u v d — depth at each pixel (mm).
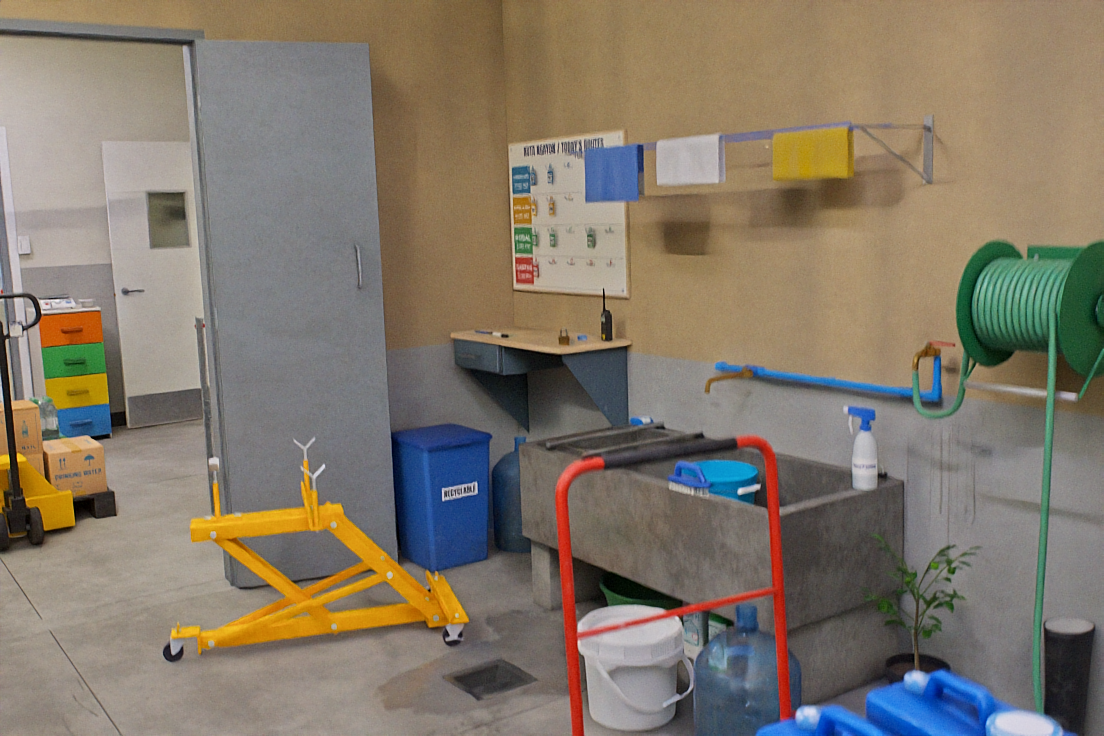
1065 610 2990
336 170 4348
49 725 3293
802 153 3333
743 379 3912
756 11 3670
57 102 7634
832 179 3485
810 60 3504
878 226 3359
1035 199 2931
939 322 3217
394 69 4638
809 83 3518
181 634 3716
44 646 3912
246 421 4348
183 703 3412
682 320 4145
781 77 3611
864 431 3272
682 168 3525
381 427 4538
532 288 4920
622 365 4434
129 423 7955
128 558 4904
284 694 3451
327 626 3841
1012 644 3136
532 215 4856
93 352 7521
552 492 3915
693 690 3379
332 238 4375
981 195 3061
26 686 3577
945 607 3311
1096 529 2893
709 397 4068
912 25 3183
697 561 3307
